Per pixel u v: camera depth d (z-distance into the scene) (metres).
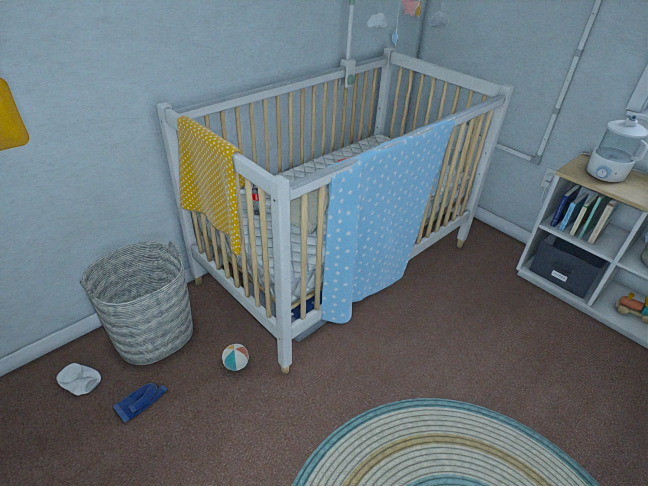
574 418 1.782
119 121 1.652
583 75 2.081
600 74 2.028
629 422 1.779
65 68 1.448
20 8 1.295
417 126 2.914
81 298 1.913
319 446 1.647
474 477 1.580
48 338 1.885
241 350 1.852
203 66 1.774
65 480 1.520
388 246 1.909
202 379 1.850
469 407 1.795
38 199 1.591
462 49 2.467
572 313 2.234
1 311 1.700
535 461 1.634
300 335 2.004
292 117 2.157
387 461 1.611
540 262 2.308
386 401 1.806
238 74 1.902
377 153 1.539
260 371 1.892
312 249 1.783
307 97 2.240
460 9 2.383
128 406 1.726
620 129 1.841
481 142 2.112
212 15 1.697
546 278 2.321
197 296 2.217
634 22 1.861
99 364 1.885
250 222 1.534
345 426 1.709
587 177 1.983
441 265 2.480
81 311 1.946
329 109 2.393
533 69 2.234
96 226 1.796
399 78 2.431
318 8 2.019
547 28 2.111
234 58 1.851
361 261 1.843
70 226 1.722
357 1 2.156
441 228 2.289
